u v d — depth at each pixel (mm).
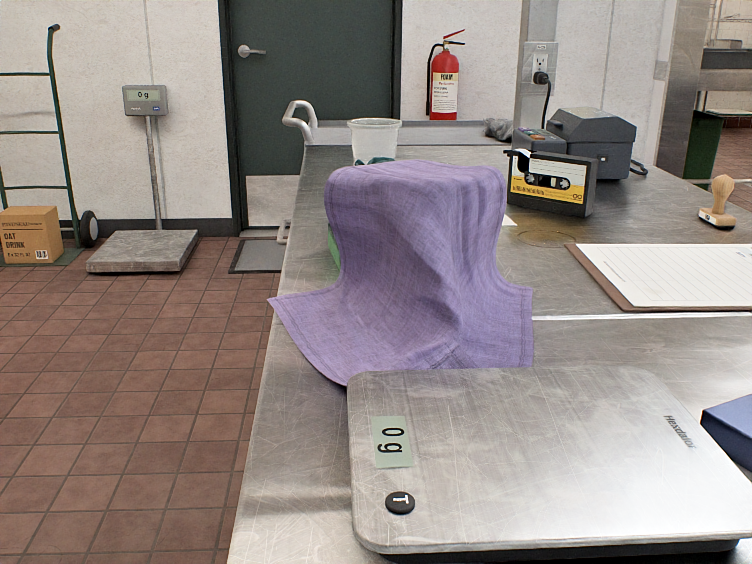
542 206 1121
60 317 2895
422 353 609
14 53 3539
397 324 672
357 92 3808
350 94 3810
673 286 803
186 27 3543
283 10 3633
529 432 476
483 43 3654
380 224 701
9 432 2097
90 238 3694
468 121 2276
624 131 1293
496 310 739
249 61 3717
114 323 2843
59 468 1933
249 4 3613
